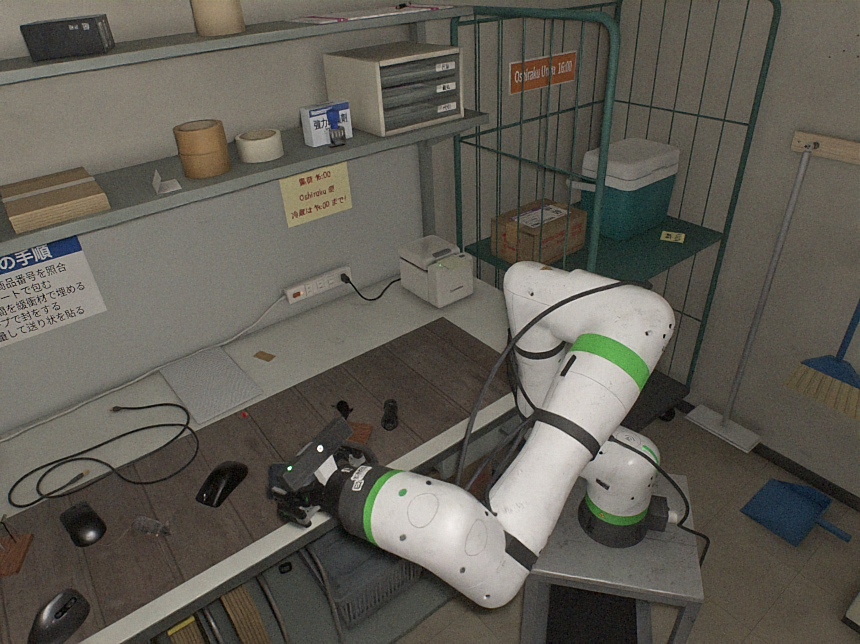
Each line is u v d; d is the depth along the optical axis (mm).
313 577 1774
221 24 1141
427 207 1841
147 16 1204
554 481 782
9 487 1202
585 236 2016
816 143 1680
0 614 954
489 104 1885
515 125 1919
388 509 698
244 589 1295
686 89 1960
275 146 1258
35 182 1131
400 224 1838
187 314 1521
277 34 1157
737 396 2254
